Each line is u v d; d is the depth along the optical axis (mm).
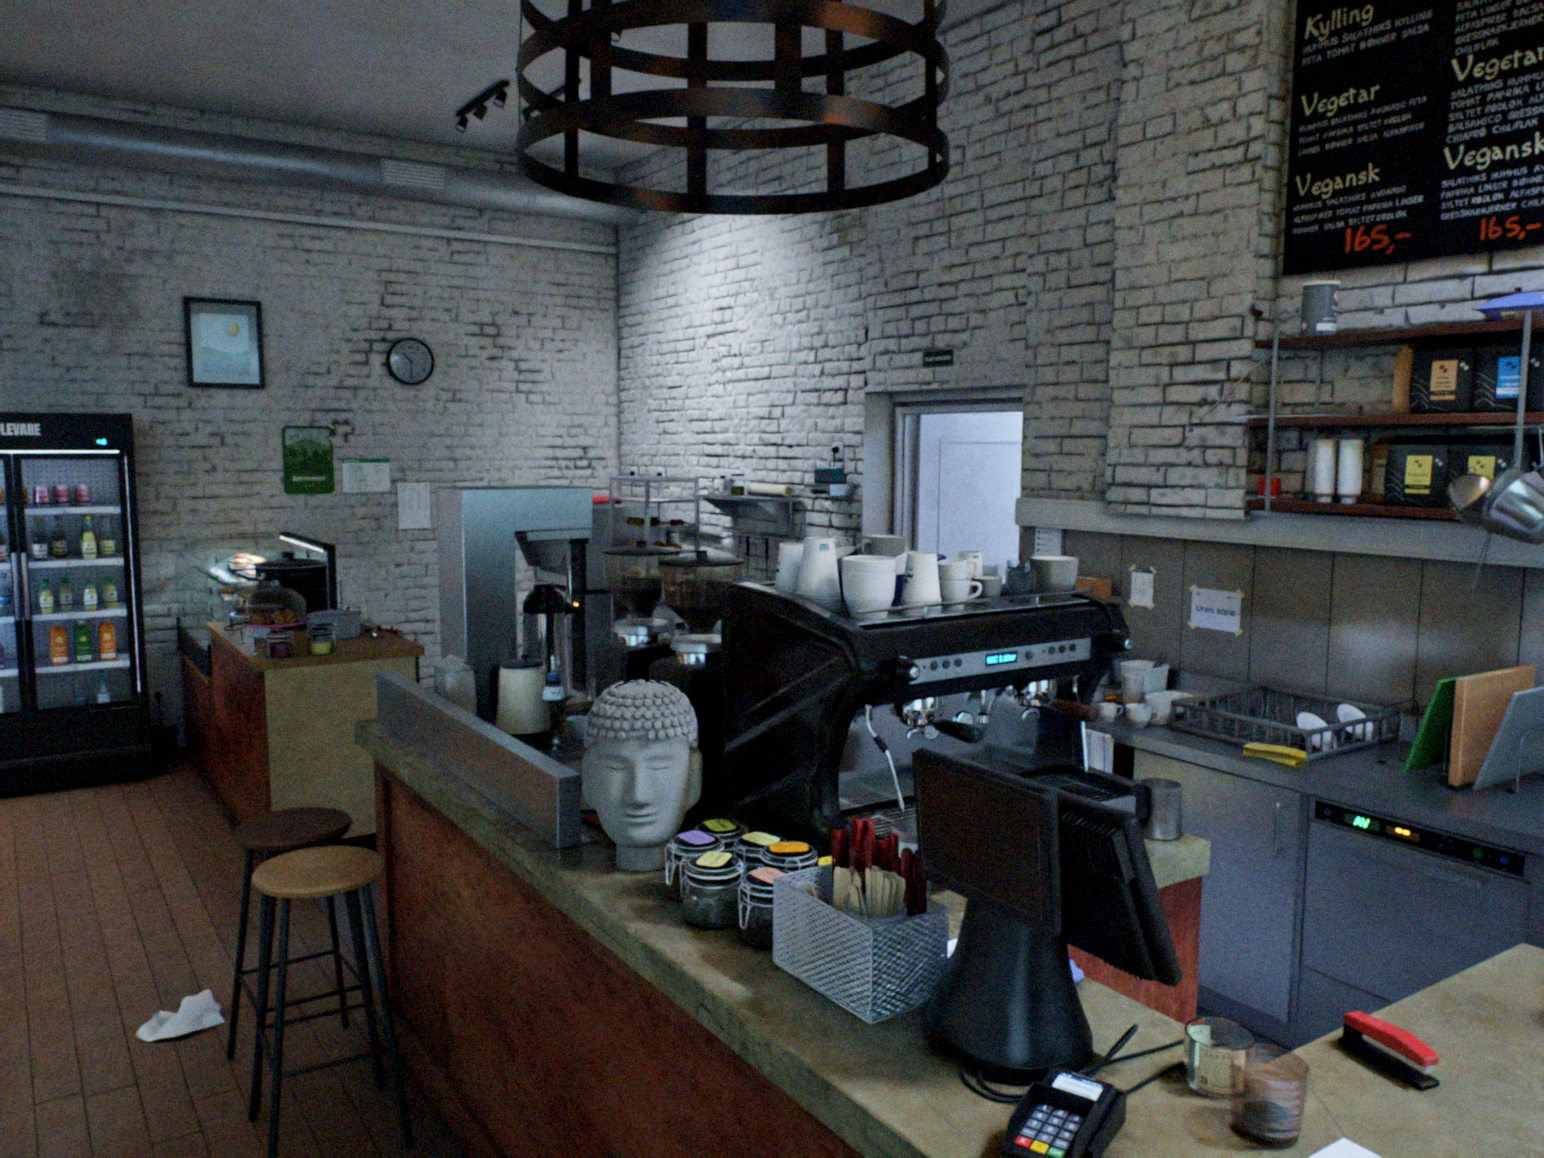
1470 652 3663
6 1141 3108
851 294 6157
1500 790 3285
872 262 5998
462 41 5653
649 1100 2164
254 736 5115
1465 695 3236
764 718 2355
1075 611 2434
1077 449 4948
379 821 3559
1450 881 3114
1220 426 4245
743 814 2424
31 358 6506
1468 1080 1560
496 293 7907
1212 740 3829
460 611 3439
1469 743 3275
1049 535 5089
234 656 5433
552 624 3616
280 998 2923
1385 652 3888
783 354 6702
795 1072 1624
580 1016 2410
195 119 6835
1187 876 2466
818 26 1744
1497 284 3543
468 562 3402
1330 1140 1424
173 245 6834
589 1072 2389
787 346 6673
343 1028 3713
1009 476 6626
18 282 6440
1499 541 3523
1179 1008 2499
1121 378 4584
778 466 6815
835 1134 1638
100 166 6597
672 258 7707
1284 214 4104
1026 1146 1352
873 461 6186
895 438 6210
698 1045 1993
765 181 6766
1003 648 2281
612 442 8485
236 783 5607
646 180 7933
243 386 7082
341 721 5137
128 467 6240
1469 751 3280
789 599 2269
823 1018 1722
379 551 7654
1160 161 4381
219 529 7116
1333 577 4023
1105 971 2353
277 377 7208
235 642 5397
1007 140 5171
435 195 7299
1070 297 4929
